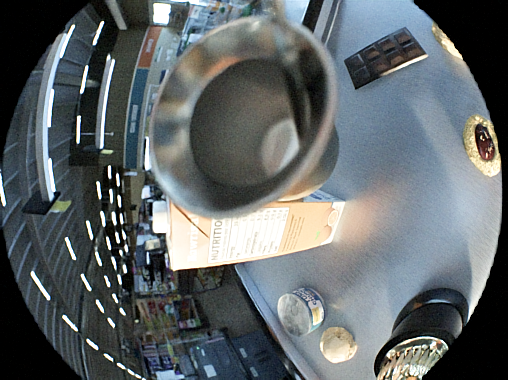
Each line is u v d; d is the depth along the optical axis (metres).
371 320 0.173
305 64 0.052
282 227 0.187
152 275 2.658
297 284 0.310
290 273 0.330
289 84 0.054
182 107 0.084
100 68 5.924
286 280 0.338
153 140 0.078
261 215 0.169
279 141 0.152
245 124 0.130
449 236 0.106
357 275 0.208
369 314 0.178
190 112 0.087
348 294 0.215
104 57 5.704
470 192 0.085
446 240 0.109
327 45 0.238
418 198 0.145
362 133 0.209
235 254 0.171
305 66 0.052
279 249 0.198
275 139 0.154
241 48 0.066
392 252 0.169
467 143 0.078
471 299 0.054
